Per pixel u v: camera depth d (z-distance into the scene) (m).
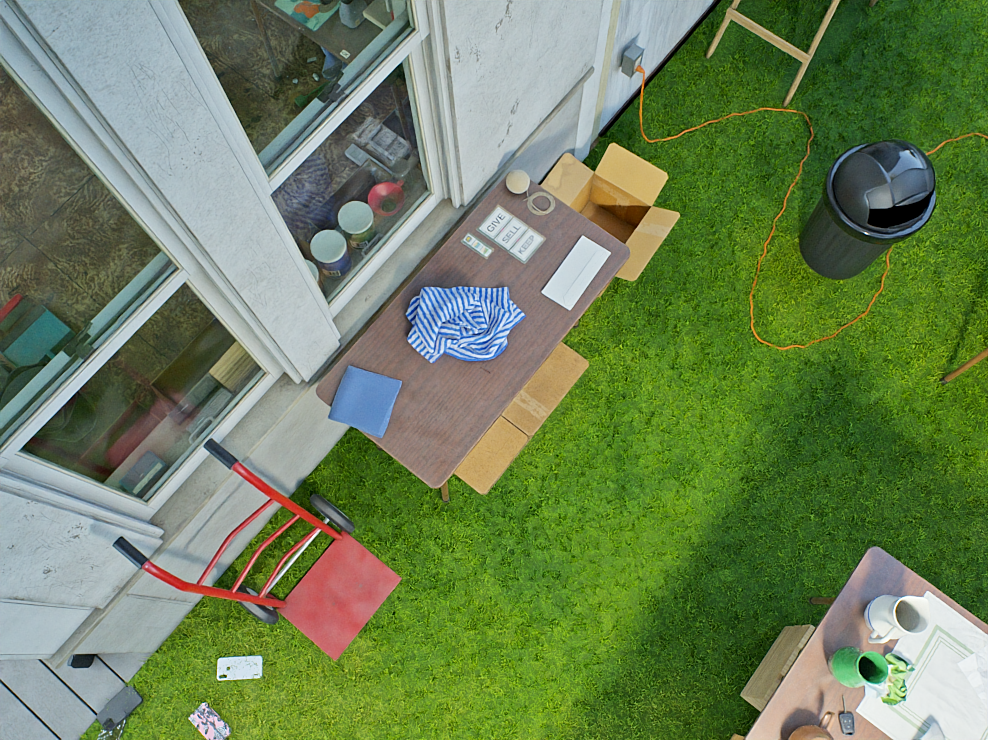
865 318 3.469
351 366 2.624
